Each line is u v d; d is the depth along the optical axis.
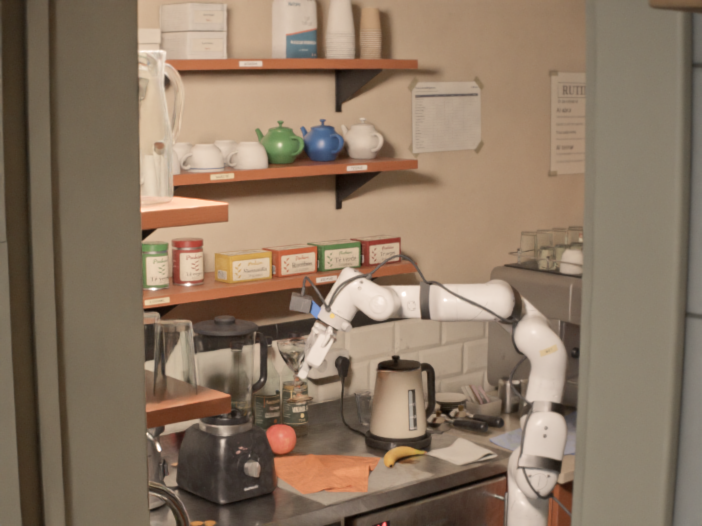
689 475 0.805
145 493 1.701
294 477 3.366
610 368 0.827
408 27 3.907
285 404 3.714
